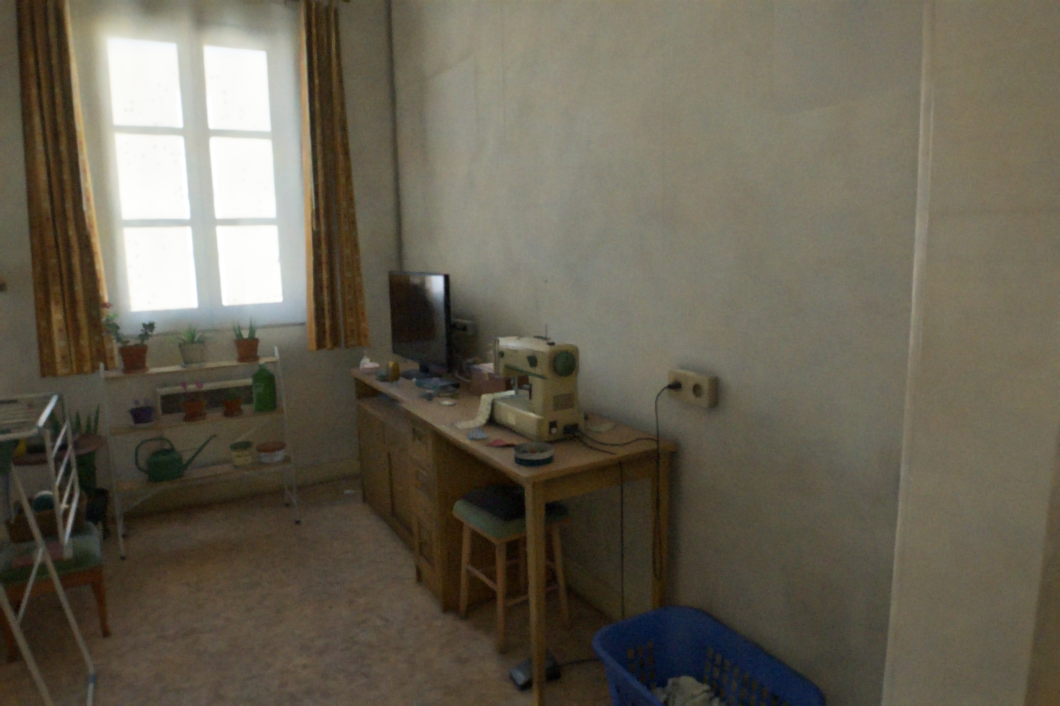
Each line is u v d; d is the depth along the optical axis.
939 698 0.642
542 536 1.826
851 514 1.535
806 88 1.531
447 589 2.474
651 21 1.955
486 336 3.099
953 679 0.629
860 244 1.455
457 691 2.028
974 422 0.595
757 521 1.786
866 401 1.478
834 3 1.446
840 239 1.496
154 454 3.002
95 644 2.285
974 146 0.572
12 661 2.173
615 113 2.141
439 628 2.374
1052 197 0.524
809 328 1.590
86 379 3.255
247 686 2.061
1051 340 0.535
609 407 2.321
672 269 1.983
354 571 2.812
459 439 2.108
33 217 2.941
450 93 3.192
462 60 3.049
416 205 3.703
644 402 2.154
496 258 2.941
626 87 2.082
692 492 1.997
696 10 1.799
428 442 2.427
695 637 1.941
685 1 1.830
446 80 3.218
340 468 3.939
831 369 1.548
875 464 1.472
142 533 3.219
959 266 0.594
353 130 3.764
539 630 1.862
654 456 2.010
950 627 0.628
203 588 2.680
